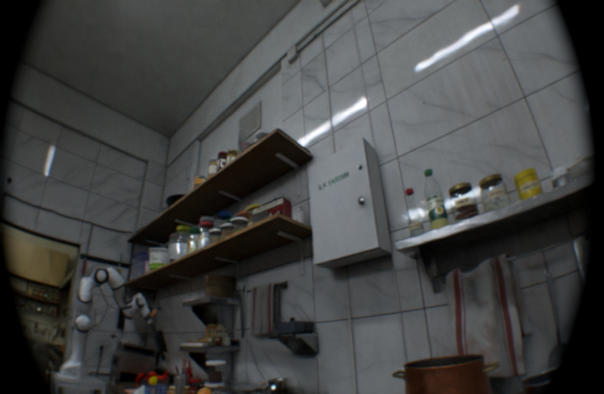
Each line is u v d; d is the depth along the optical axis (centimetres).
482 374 66.8
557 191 70.0
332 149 163.7
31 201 228.9
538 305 81.6
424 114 129.6
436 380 67.9
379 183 133.7
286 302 160.3
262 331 158.5
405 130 134.7
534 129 94.8
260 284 179.3
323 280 146.4
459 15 127.7
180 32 244.9
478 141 109.4
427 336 105.1
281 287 165.9
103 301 263.3
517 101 101.3
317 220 138.8
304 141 184.1
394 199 130.0
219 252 178.0
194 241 190.4
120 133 318.3
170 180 338.4
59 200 251.8
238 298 190.6
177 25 238.7
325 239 132.4
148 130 350.2
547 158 89.6
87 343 240.2
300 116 193.4
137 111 325.4
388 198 132.2
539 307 81.2
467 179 109.2
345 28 183.7
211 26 243.2
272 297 160.6
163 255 231.0
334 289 140.4
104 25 227.9
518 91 101.7
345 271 137.6
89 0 205.8
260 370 160.9
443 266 107.8
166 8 224.1
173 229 267.7
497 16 113.7
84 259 258.9
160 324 266.3
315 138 177.4
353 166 131.6
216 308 181.2
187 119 344.8
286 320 156.9
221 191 204.3
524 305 84.8
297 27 221.9
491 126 106.9
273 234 153.3
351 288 134.0
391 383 109.6
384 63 153.6
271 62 236.1
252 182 196.3
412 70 139.9
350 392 120.6
